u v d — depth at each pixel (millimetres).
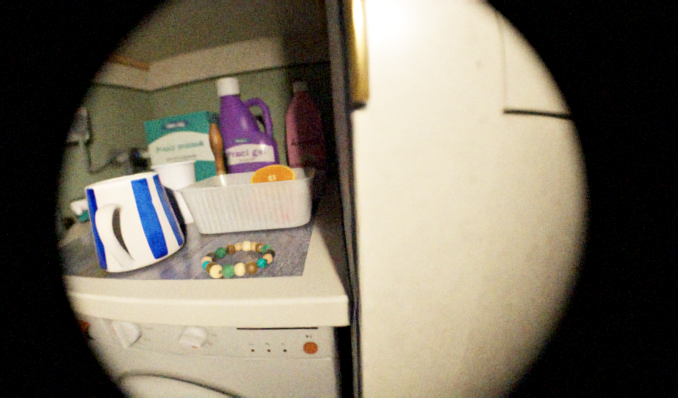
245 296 181
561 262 124
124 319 190
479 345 146
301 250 249
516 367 153
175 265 237
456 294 126
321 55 689
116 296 186
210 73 714
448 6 83
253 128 582
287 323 179
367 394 155
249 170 600
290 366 324
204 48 681
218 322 183
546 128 102
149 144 593
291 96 731
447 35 88
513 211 116
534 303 134
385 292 127
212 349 316
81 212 448
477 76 92
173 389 326
